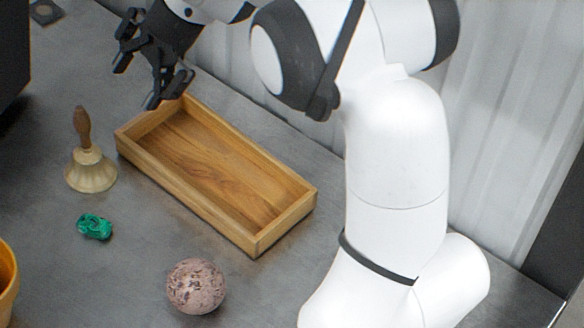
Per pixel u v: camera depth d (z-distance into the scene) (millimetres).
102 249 1523
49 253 1500
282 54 913
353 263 1068
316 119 969
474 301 1187
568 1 1271
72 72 1683
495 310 1622
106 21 1756
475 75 1443
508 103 1445
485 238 1710
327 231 1630
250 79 1746
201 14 1360
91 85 1677
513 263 1718
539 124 1451
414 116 938
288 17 911
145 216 1569
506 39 1370
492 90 1453
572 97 1372
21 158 1574
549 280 1665
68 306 1462
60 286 1476
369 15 934
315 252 1604
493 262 1671
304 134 1752
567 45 1321
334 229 1635
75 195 1561
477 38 1371
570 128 1415
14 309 1442
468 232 1716
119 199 1575
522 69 1384
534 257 1642
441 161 985
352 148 975
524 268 1678
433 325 1155
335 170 1698
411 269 1059
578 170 1446
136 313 1480
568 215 1526
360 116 949
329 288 1096
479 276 1176
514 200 1599
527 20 1325
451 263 1154
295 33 909
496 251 1711
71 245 1515
